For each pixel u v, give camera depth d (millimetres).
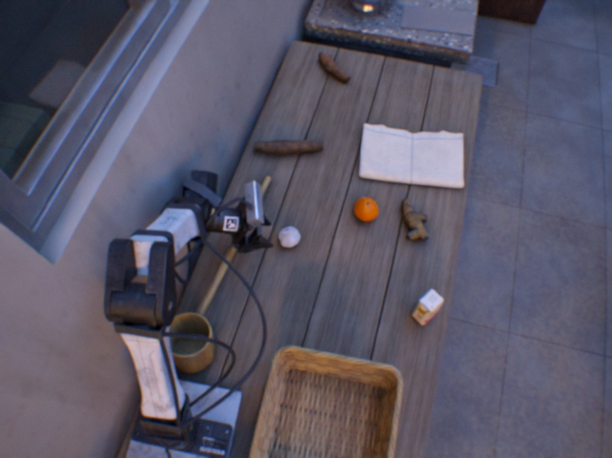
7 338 564
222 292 1060
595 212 2049
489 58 2512
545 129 2274
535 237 2001
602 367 1733
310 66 1381
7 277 543
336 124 1275
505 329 1819
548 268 1932
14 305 565
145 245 679
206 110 997
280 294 1054
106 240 741
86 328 739
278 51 1392
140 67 774
